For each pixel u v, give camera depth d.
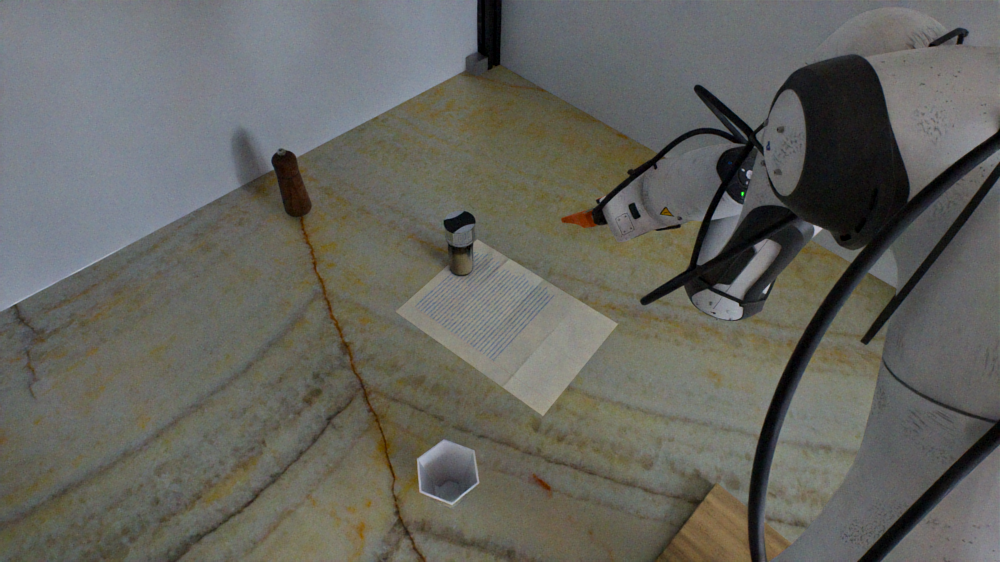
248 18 1.024
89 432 0.865
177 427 0.873
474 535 0.787
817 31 0.935
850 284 0.269
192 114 1.046
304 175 1.225
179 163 1.079
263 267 1.068
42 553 0.760
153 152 1.034
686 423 0.894
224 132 1.109
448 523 0.796
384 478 0.832
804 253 1.117
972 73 0.345
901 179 0.343
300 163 1.249
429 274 1.066
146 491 0.813
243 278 1.051
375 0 1.185
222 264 1.071
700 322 1.012
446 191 1.204
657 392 0.926
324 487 0.822
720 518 0.797
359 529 0.788
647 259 1.100
